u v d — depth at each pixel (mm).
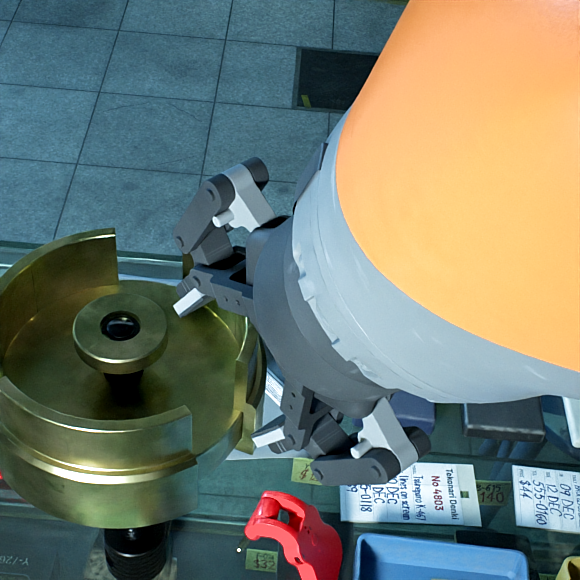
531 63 179
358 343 299
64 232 2372
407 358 285
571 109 173
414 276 245
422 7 225
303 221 309
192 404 618
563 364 228
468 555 782
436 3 216
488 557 782
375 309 277
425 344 269
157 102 2740
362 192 257
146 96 2755
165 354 643
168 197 2480
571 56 172
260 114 2734
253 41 2973
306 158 2618
